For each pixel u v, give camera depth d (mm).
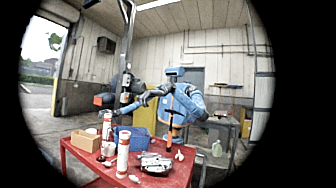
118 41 5629
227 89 3519
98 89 4719
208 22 3656
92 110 4485
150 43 5203
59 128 2469
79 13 3357
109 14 3833
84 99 4166
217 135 2252
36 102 4383
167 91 685
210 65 3874
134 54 5570
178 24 4052
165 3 3073
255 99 1105
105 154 673
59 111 3366
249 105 3124
